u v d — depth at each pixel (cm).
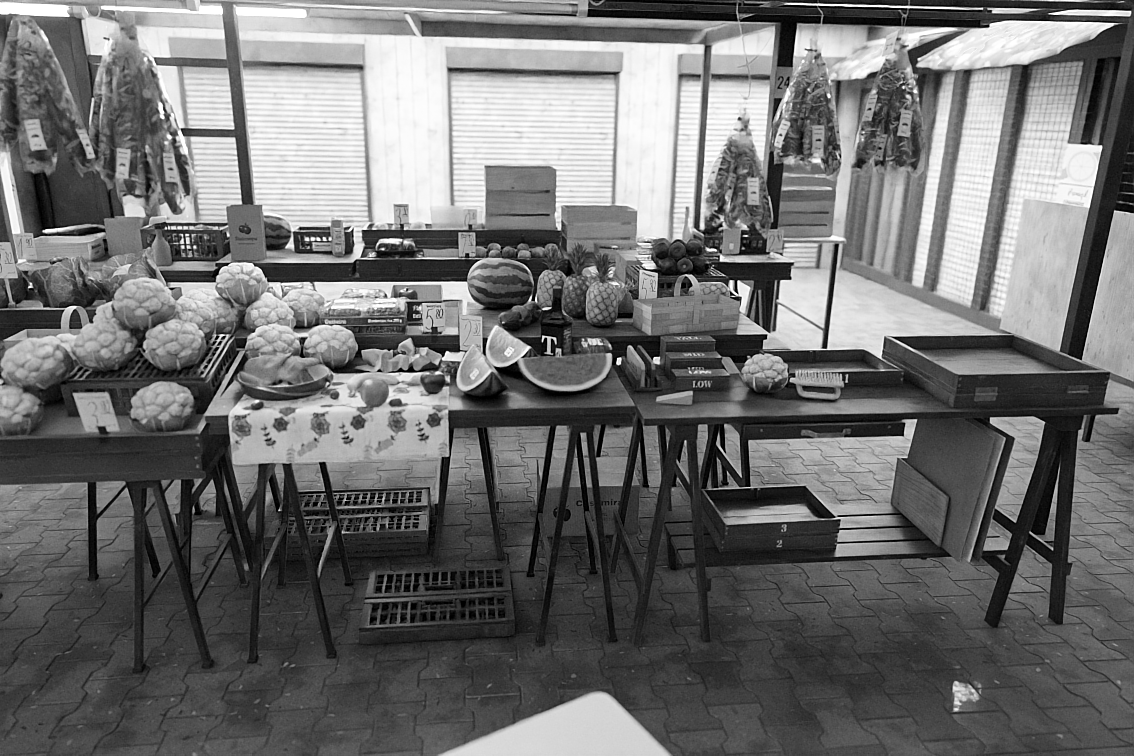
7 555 324.5
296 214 884.5
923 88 793.8
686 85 892.0
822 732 239.2
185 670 260.3
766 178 511.9
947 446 290.2
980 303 711.5
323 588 305.3
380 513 347.9
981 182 722.7
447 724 239.0
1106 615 299.2
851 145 935.3
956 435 285.7
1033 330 496.1
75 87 455.9
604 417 247.7
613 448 437.7
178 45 809.4
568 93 880.1
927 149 797.2
